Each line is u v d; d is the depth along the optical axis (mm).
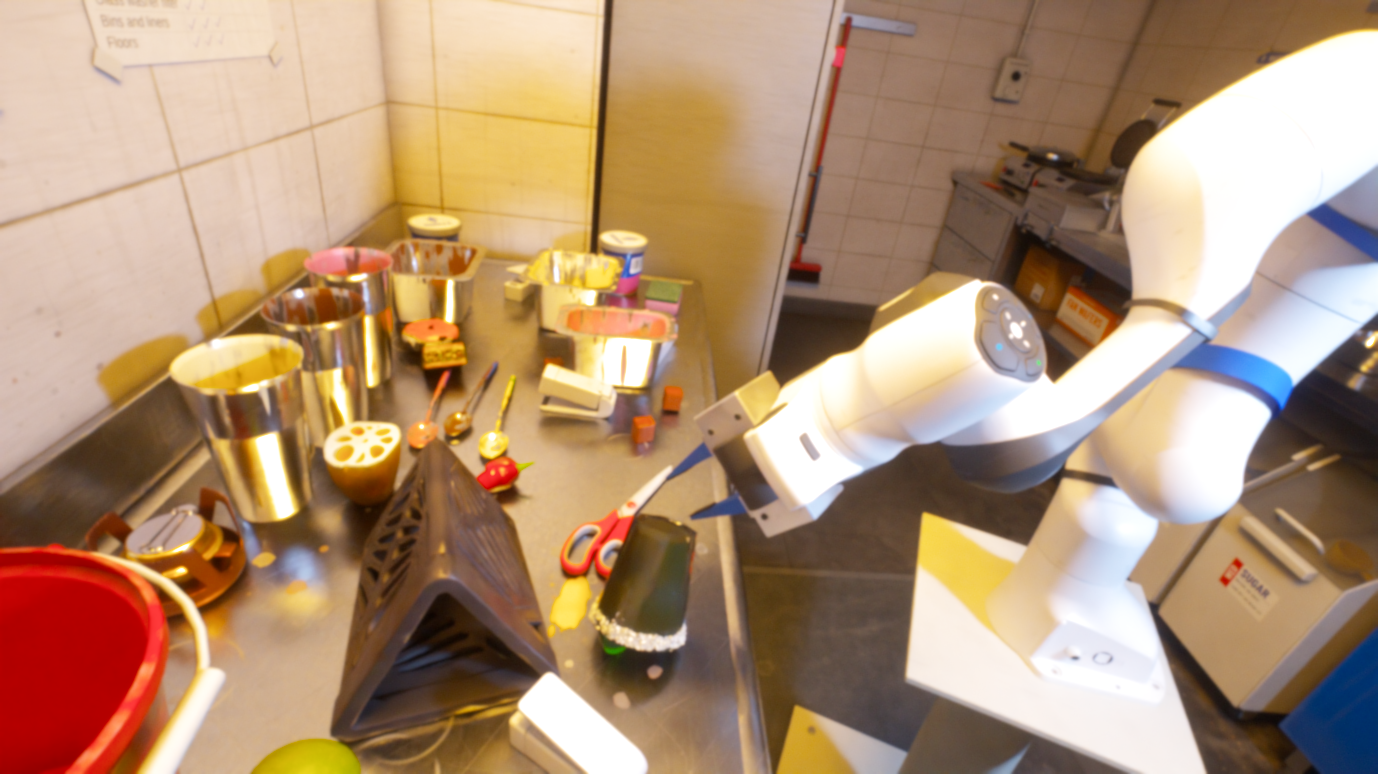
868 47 2978
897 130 3173
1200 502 610
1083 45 3019
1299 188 436
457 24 1164
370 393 880
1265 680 1516
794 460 443
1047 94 3122
